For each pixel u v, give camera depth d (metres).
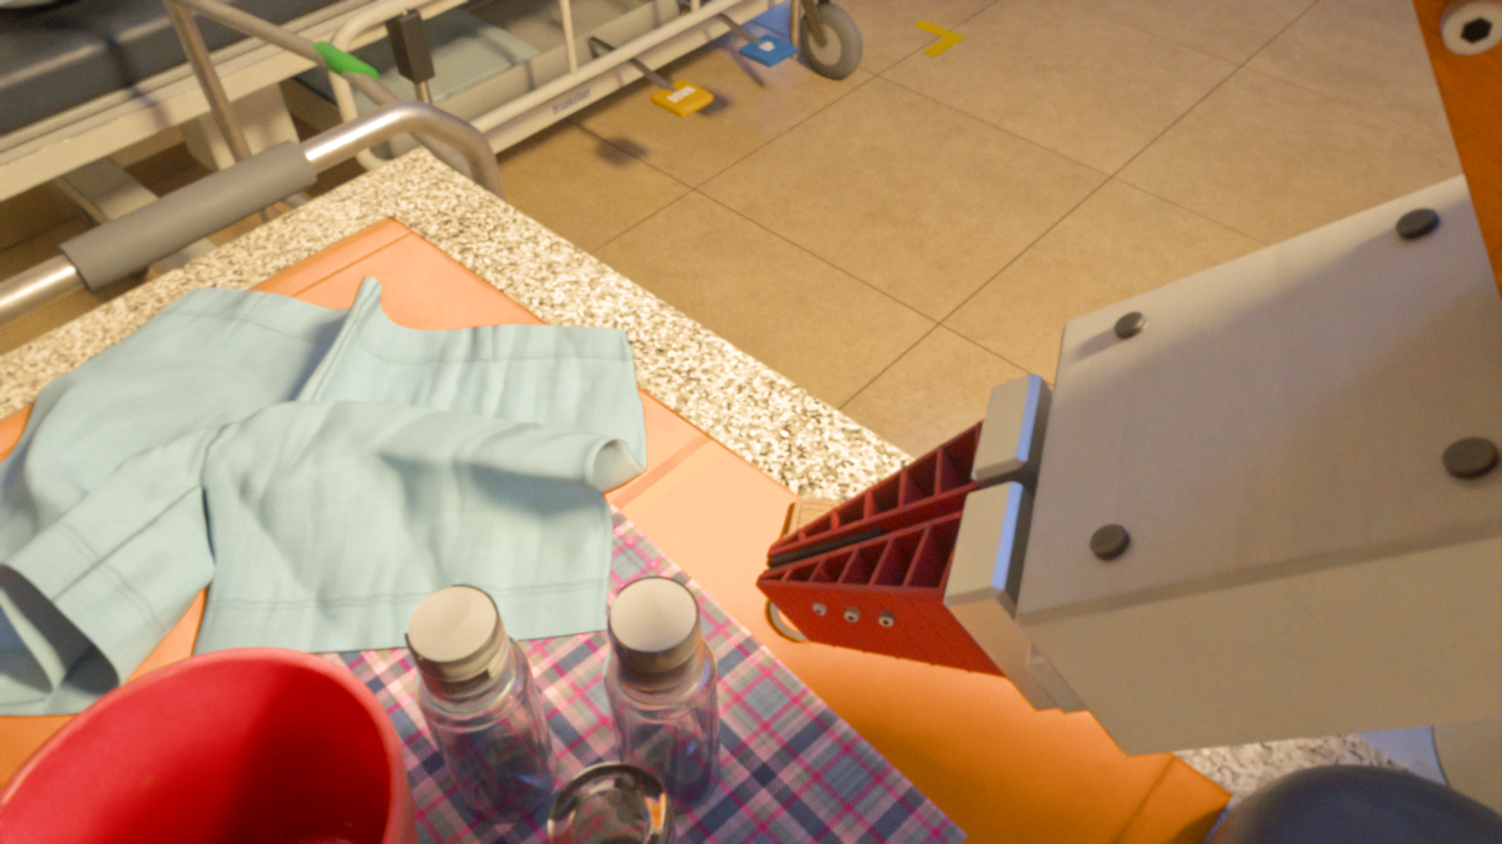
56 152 1.277
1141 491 0.172
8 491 0.451
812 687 0.403
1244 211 2.114
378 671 0.405
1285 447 0.159
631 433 0.488
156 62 1.337
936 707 0.397
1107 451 0.184
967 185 2.174
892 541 0.217
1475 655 0.144
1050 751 0.386
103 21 1.300
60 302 1.928
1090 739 0.389
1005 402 0.218
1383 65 2.503
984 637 0.189
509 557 0.437
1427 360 0.155
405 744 0.385
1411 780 0.340
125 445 0.465
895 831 0.363
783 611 0.243
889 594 0.206
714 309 1.915
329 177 2.193
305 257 0.584
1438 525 0.135
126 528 0.405
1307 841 0.323
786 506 0.462
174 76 1.366
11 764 0.382
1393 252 0.175
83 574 0.387
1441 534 0.134
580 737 0.387
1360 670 0.153
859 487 0.473
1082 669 0.171
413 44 1.514
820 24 2.367
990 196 2.149
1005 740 0.388
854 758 0.381
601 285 0.567
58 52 1.258
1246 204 2.130
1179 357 0.190
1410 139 2.290
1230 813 0.350
